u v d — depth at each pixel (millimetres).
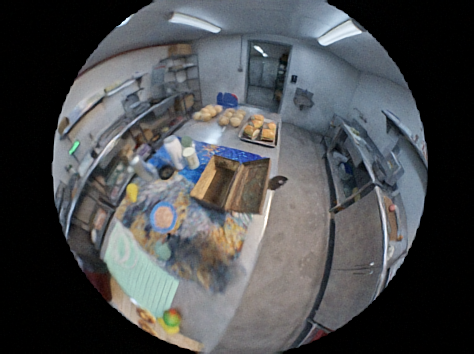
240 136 673
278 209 1287
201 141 642
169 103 1546
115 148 811
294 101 2151
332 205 1279
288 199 1372
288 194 1418
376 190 454
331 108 1826
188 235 328
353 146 911
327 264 739
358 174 1255
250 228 363
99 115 585
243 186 393
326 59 1004
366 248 325
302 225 1140
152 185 436
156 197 404
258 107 1382
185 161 476
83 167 349
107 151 687
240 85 2260
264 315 408
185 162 506
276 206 1313
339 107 1686
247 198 347
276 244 1016
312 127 2457
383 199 370
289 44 1094
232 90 2419
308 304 406
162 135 1768
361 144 888
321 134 2476
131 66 685
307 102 1757
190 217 373
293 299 518
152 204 380
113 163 1149
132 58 578
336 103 1661
